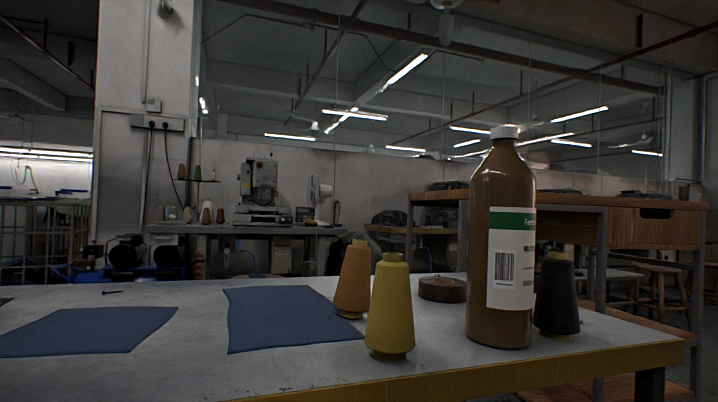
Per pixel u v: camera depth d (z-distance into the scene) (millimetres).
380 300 374
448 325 496
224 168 2889
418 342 428
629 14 4268
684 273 4680
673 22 4540
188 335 422
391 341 365
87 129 9383
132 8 2542
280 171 3038
